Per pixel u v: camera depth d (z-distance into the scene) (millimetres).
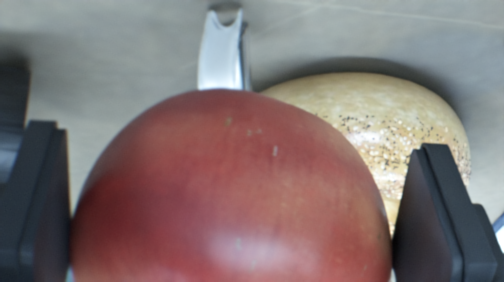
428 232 153
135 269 138
